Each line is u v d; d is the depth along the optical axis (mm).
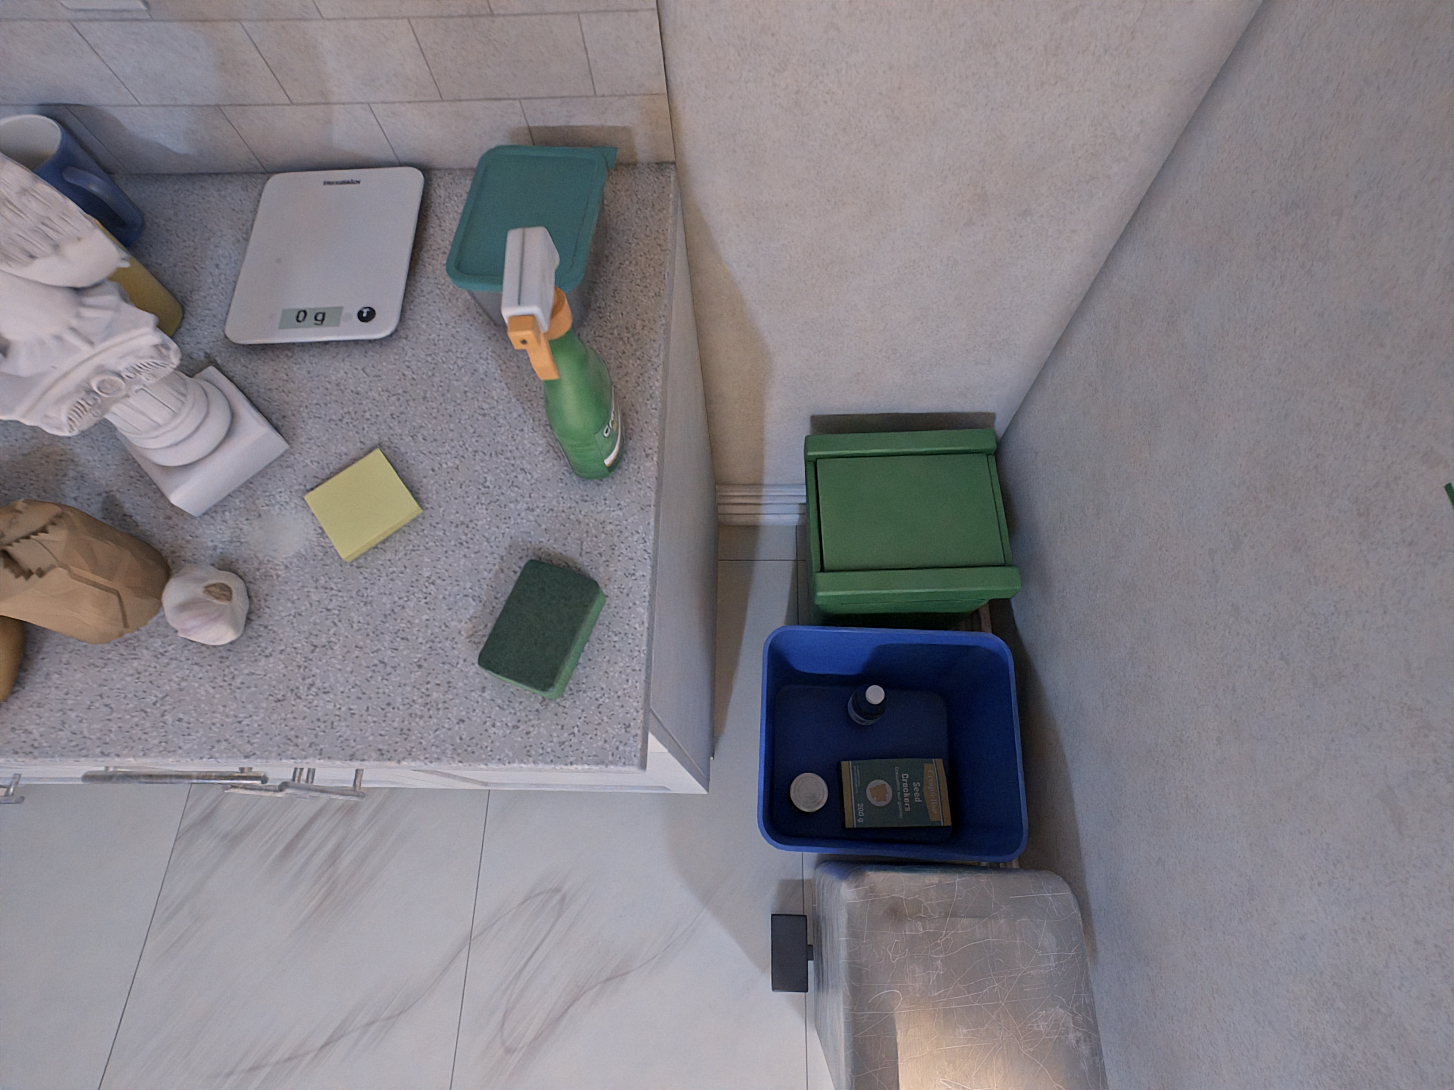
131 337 510
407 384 689
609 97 711
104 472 669
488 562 617
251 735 572
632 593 600
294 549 630
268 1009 1311
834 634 1181
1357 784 530
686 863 1365
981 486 1148
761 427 1288
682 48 676
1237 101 664
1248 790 643
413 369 695
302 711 577
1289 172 598
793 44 670
